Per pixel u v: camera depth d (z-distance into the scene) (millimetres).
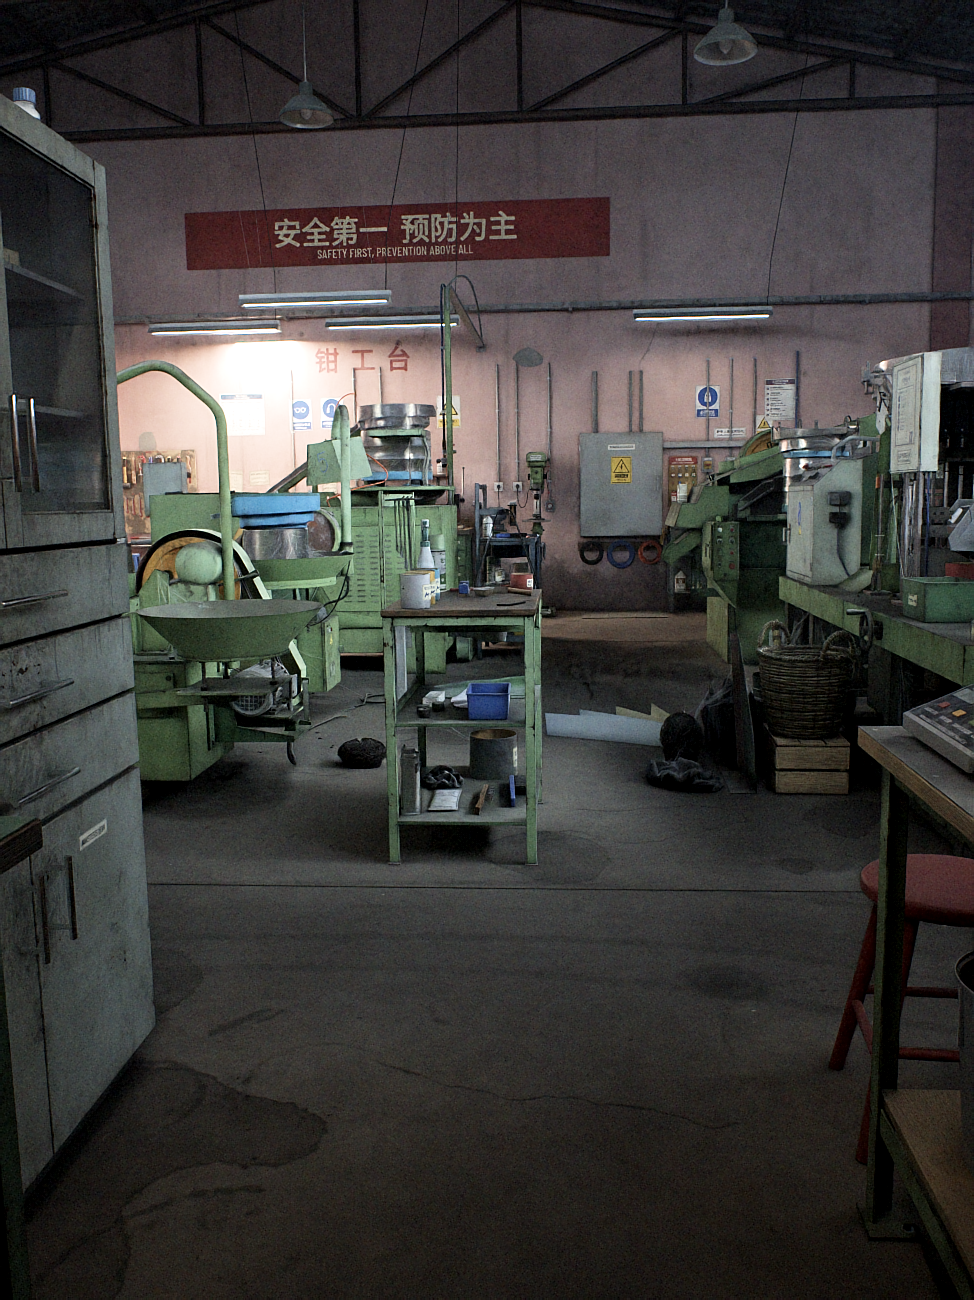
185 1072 2139
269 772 4520
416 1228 1668
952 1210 1363
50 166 1768
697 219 10260
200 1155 1864
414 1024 2324
